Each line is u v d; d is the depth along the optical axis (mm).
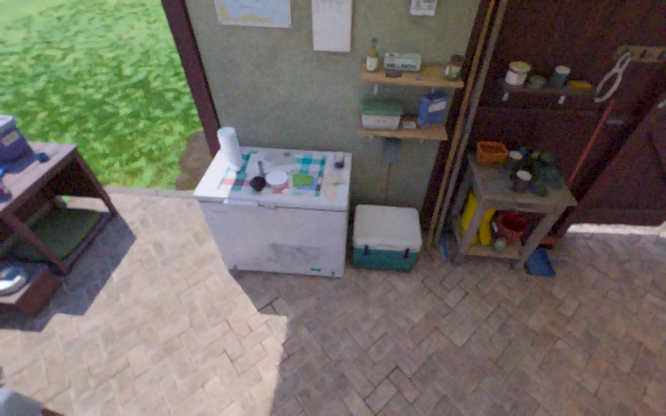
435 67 1869
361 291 2422
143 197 3092
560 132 2231
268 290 2416
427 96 1903
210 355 2068
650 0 1661
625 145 2165
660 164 2361
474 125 2243
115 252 2629
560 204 2026
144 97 4550
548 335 2213
